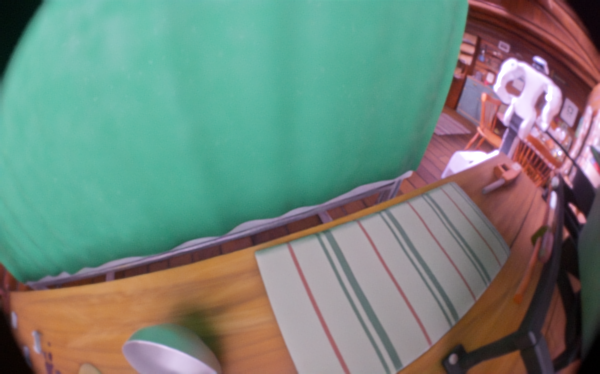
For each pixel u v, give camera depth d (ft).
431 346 0.393
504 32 5.212
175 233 0.932
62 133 0.322
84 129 0.383
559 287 0.228
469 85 9.314
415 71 0.862
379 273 0.551
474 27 7.259
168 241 0.924
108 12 0.205
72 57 0.204
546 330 0.252
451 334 0.406
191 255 3.508
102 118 0.419
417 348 0.386
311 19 0.536
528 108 2.435
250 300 0.498
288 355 0.400
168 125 0.574
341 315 0.462
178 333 0.282
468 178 0.932
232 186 0.926
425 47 0.759
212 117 0.664
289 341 0.408
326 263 0.565
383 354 0.383
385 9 0.569
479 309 0.442
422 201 0.751
